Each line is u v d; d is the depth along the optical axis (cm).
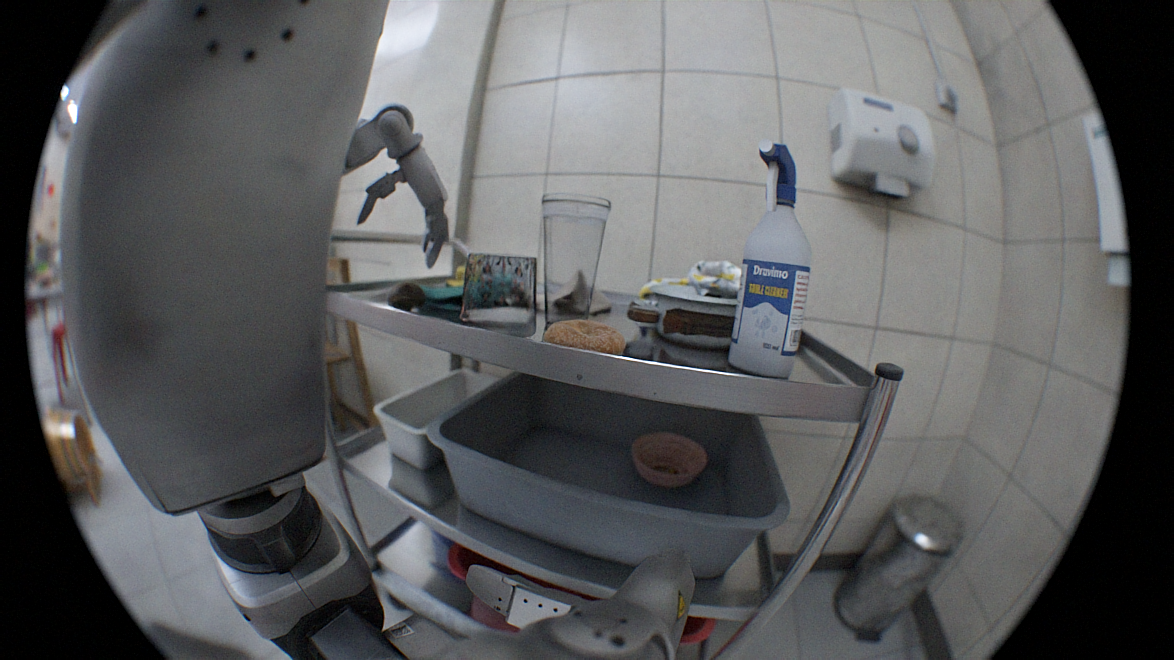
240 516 7.9
